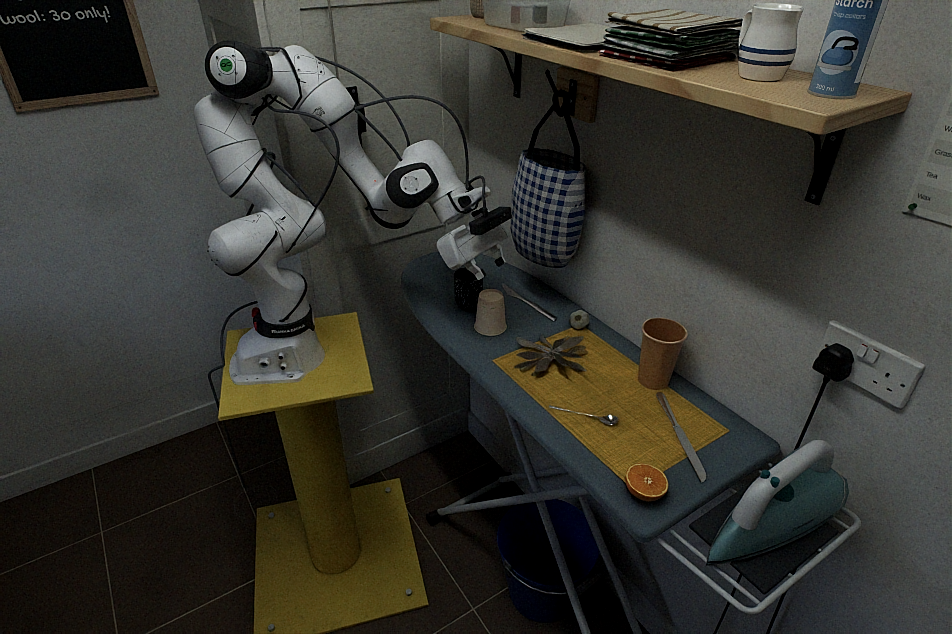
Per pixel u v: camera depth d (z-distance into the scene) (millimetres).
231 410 1314
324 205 1588
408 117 1608
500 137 1611
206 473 2199
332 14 1379
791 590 1231
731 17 933
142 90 1741
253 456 2268
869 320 929
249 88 1146
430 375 2131
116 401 2162
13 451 2044
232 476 2187
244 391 1366
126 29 1658
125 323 2047
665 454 1109
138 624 1730
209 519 2032
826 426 1048
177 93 1808
